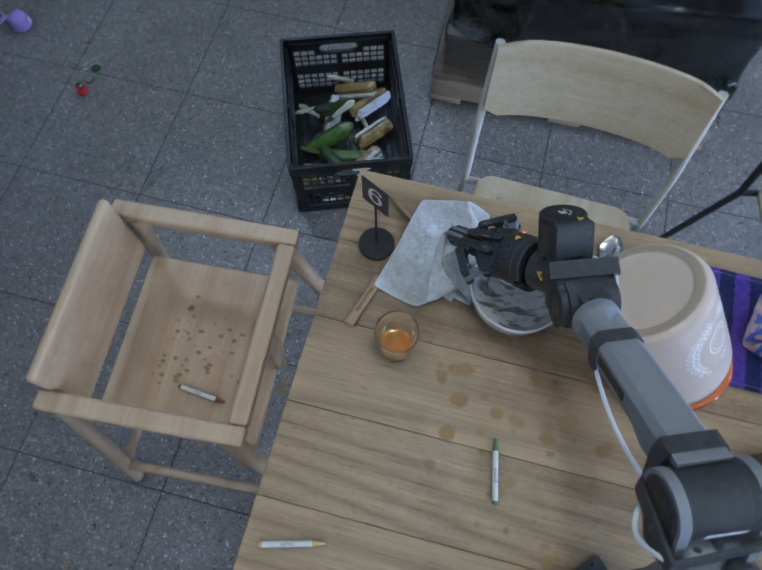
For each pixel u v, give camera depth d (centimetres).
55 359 92.9
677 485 48.6
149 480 158.1
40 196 188.2
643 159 197.0
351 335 96.1
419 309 97.9
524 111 121.8
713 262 101.9
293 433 90.4
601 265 71.9
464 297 98.5
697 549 53.9
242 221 104.9
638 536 52.6
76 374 99.4
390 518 86.3
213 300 119.2
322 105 187.5
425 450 89.8
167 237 183.8
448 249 95.8
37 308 174.8
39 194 188.4
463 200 105.4
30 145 194.9
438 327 96.9
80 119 198.9
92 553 151.5
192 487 157.6
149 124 198.7
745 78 209.8
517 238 82.5
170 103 201.9
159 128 198.1
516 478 88.6
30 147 194.8
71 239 183.0
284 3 218.8
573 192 192.0
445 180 192.8
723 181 194.4
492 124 201.0
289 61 189.9
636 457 90.0
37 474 158.1
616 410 92.5
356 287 99.1
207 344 115.9
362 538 85.2
